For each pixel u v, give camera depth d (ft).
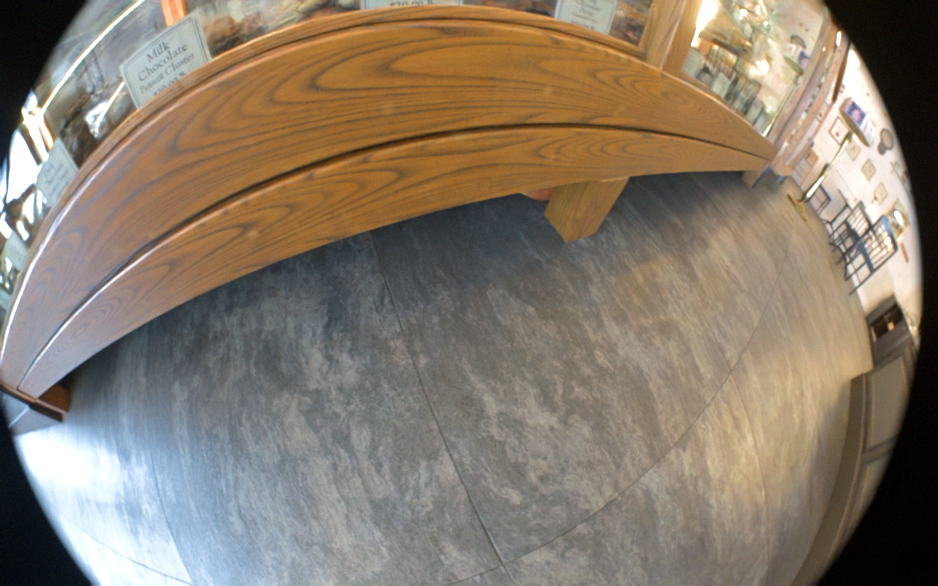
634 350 0.868
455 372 0.814
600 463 0.670
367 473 0.641
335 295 0.920
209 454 0.569
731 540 0.365
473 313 0.916
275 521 0.508
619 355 0.858
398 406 0.751
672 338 0.896
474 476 0.658
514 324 0.904
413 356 0.832
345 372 0.789
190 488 0.473
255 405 0.696
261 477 0.578
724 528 0.421
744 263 1.195
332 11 0.296
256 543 0.443
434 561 0.510
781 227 1.716
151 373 0.653
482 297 0.948
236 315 0.847
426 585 0.461
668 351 0.867
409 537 0.549
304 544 0.486
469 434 0.721
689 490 0.570
